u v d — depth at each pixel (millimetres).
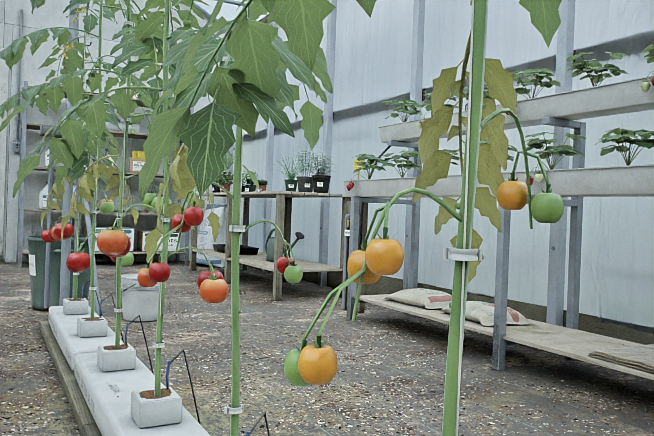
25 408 1864
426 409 1996
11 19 6136
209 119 650
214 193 5448
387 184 3324
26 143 6228
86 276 3637
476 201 694
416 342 3040
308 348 462
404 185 3190
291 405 1986
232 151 7262
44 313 3457
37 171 6284
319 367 452
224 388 2146
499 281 2545
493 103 633
